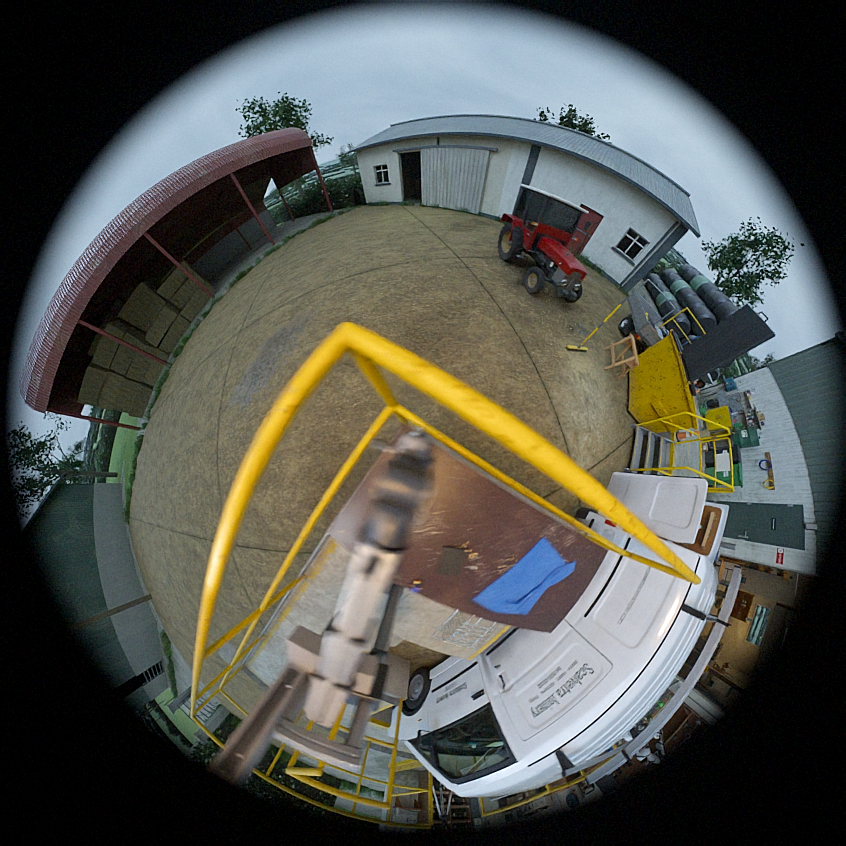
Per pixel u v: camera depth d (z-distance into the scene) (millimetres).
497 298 2638
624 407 2098
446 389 266
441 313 2491
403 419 1060
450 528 489
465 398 260
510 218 2275
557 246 1837
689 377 776
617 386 2212
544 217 1558
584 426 2010
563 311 2659
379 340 291
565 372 2242
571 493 1765
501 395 2124
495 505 507
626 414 2061
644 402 1631
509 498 512
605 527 970
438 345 2316
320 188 4539
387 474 226
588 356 2359
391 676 696
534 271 2302
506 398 2113
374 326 2426
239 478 218
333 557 1076
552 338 2420
